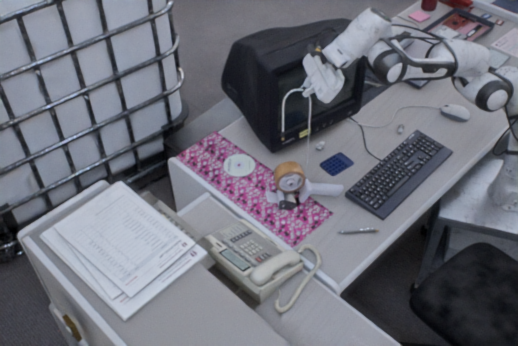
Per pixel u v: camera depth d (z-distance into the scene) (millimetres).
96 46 2422
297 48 1943
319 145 2204
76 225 1503
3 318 2567
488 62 1743
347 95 2196
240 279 1702
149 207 1551
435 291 2038
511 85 1777
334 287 1771
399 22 2710
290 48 1944
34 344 2475
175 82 2853
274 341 1281
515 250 2347
